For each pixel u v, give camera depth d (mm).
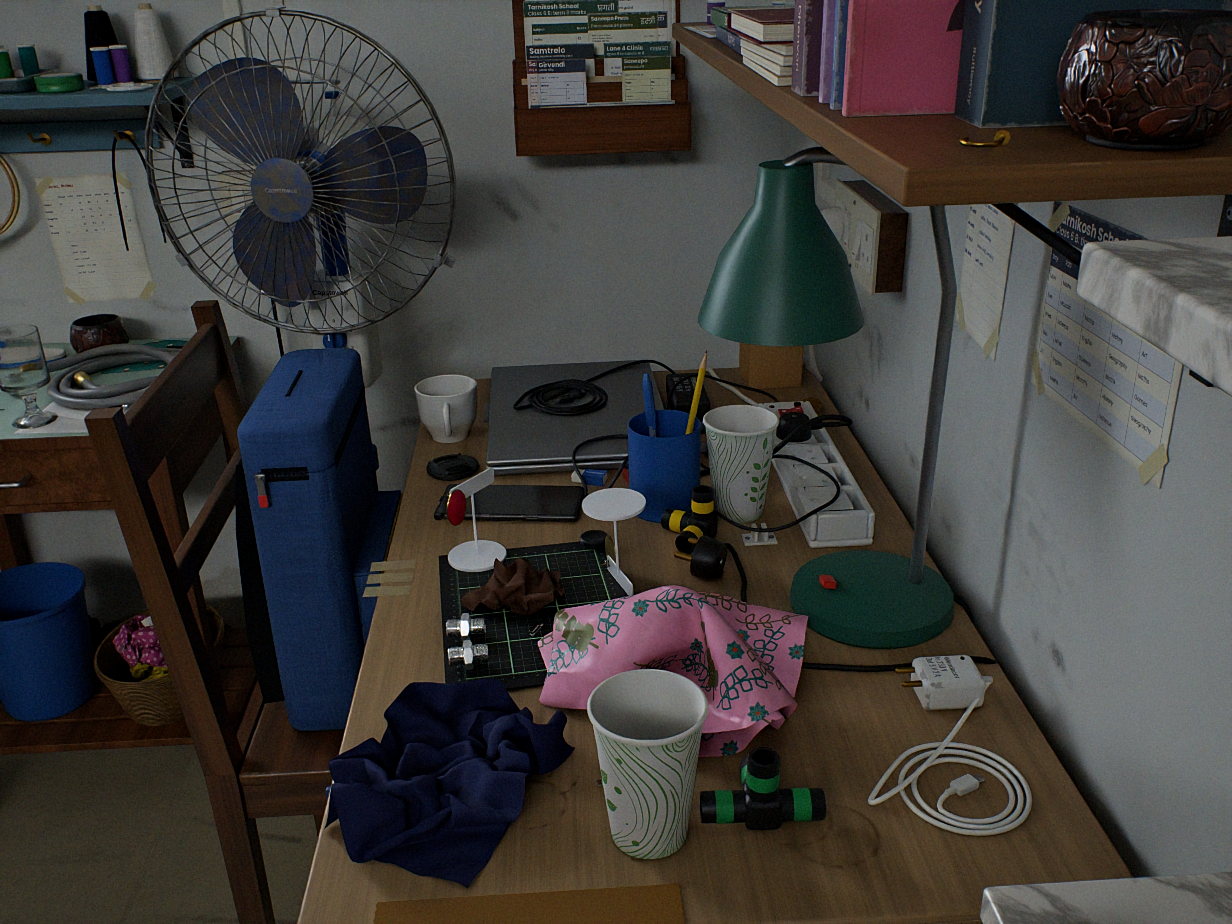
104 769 2018
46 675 1852
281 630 1317
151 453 1229
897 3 644
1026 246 919
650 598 910
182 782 1981
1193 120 524
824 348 1634
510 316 1971
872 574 1053
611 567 1108
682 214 1912
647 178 1884
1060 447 874
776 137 1867
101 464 1147
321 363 1400
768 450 1177
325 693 1354
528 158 1859
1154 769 754
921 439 1212
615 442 1356
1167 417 715
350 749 837
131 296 1919
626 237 1924
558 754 856
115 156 1822
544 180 1876
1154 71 516
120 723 1878
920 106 668
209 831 1869
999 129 615
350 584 1315
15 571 1938
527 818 810
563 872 762
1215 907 506
